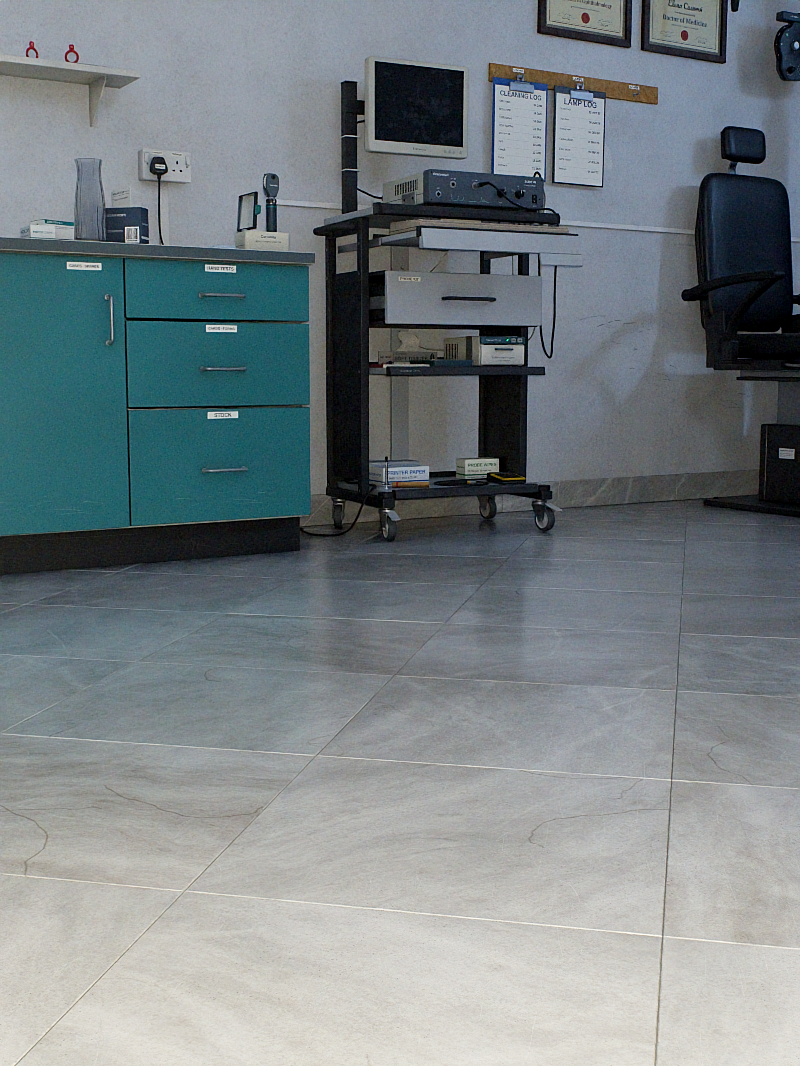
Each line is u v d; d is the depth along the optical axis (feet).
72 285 10.254
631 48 15.170
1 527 10.172
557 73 14.618
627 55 15.151
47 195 11.884
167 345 10.717
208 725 6.059
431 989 3.496
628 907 4.027
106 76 11.599
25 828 4.711
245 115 12.792
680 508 15.325
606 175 15.183
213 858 4.425
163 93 12.341
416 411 14.186
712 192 15.487
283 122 13.008
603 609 8.962
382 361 13.410
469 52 14.039
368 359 12.640
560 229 12.341
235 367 10.939
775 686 6.812
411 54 13.675
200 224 12.674
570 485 15.341
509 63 14.320
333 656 7.506
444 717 6.202
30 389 10.172
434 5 13.754
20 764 5.466
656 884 4.205
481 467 13.799
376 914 3.974
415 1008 3.392
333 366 13.313
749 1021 3.326
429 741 5.805
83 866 4.354
